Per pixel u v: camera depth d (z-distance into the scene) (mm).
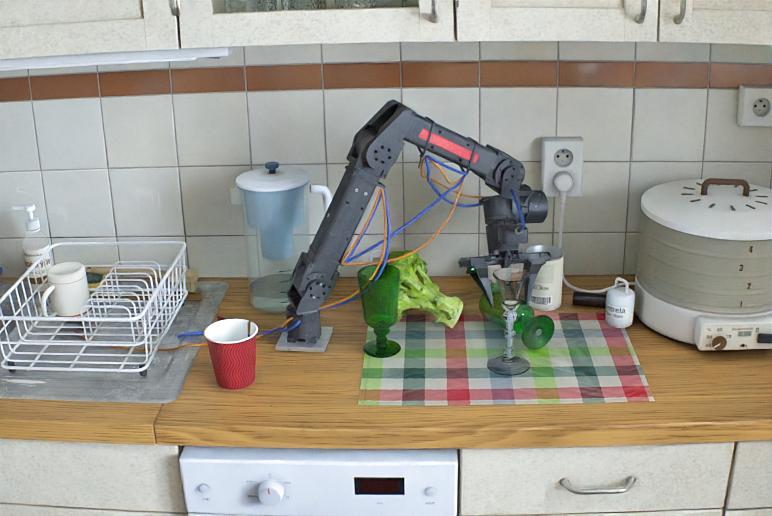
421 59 1851
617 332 1736
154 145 1941
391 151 1628
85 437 1498
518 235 1664
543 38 1515
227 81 1886
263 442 1481
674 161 1899
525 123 1886
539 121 1883
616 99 1858
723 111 1853
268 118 1909
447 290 1941
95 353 1720
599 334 1731
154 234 2013
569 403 1510
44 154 1960
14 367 1623
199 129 1924
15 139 1950
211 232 2005
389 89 1876
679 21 1479
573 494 1519
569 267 1992
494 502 1531
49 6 1536
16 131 1944
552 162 1877
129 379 1626
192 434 1483
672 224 1629
